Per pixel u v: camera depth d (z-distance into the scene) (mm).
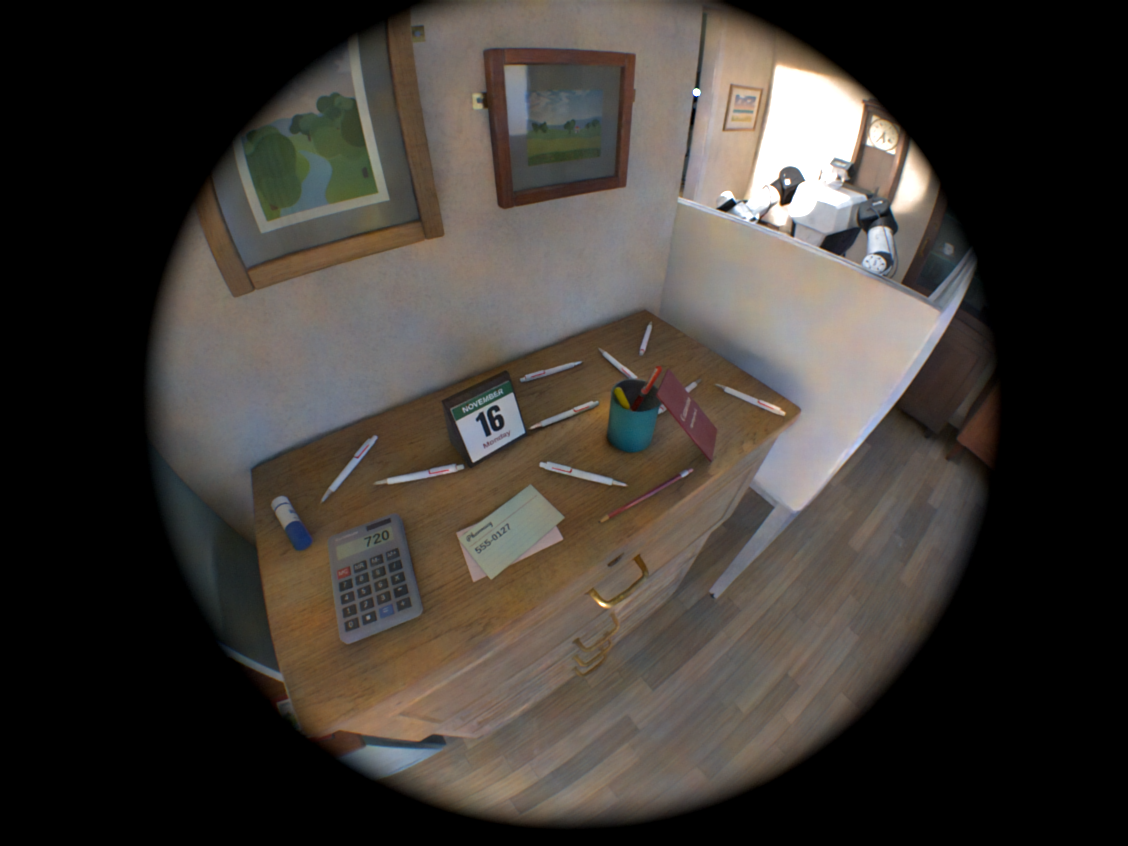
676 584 1280
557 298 776
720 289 865
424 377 700
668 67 597
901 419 2235
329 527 502
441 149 491
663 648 1359
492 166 546
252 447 570
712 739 1126
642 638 1387
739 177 2705
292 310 498
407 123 429
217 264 390
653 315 915
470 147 511
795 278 705
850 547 1629
